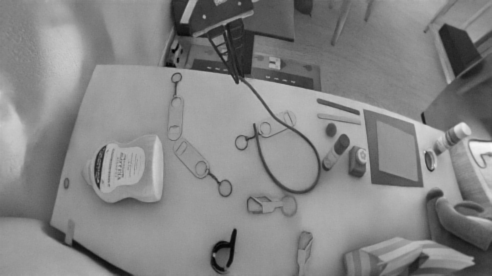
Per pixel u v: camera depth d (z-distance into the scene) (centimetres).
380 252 26.2
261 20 60.7
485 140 43.2
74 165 39.4
